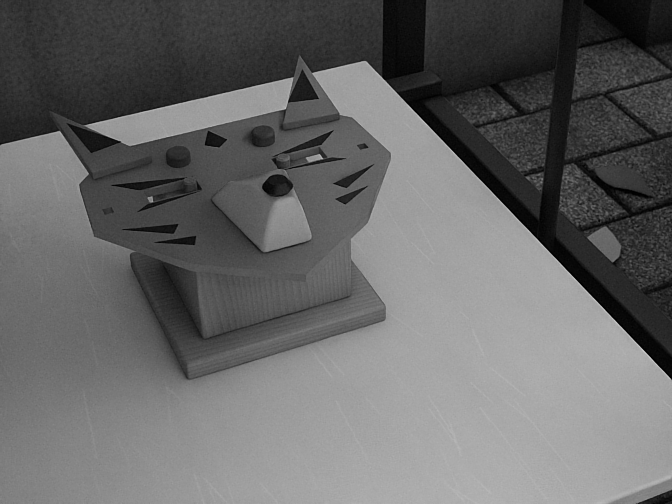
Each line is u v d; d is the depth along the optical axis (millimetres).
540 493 594
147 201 665
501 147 1237
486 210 782
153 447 622
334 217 651
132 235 641
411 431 628
